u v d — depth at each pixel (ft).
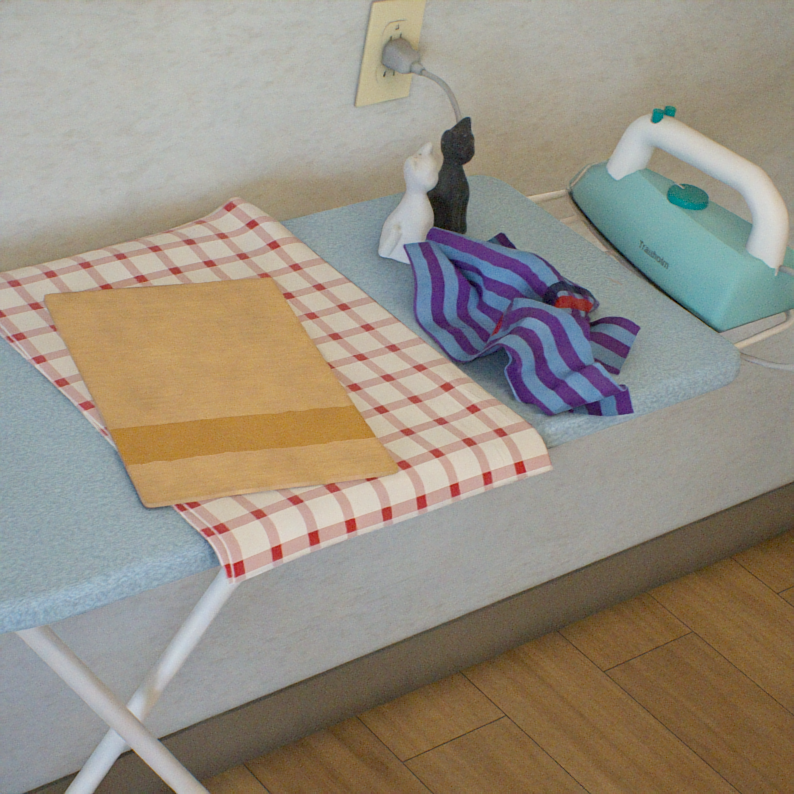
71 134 6.286
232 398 5.609
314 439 5.517
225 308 5.979
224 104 6.617
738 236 6.513
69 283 5.966
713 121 8.351
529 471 5.683
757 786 9.028
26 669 7.468
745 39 8.193
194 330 5.851
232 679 8.296
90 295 5.917
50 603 4.879
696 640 9.784
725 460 9.875
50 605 4.880
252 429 5.506
